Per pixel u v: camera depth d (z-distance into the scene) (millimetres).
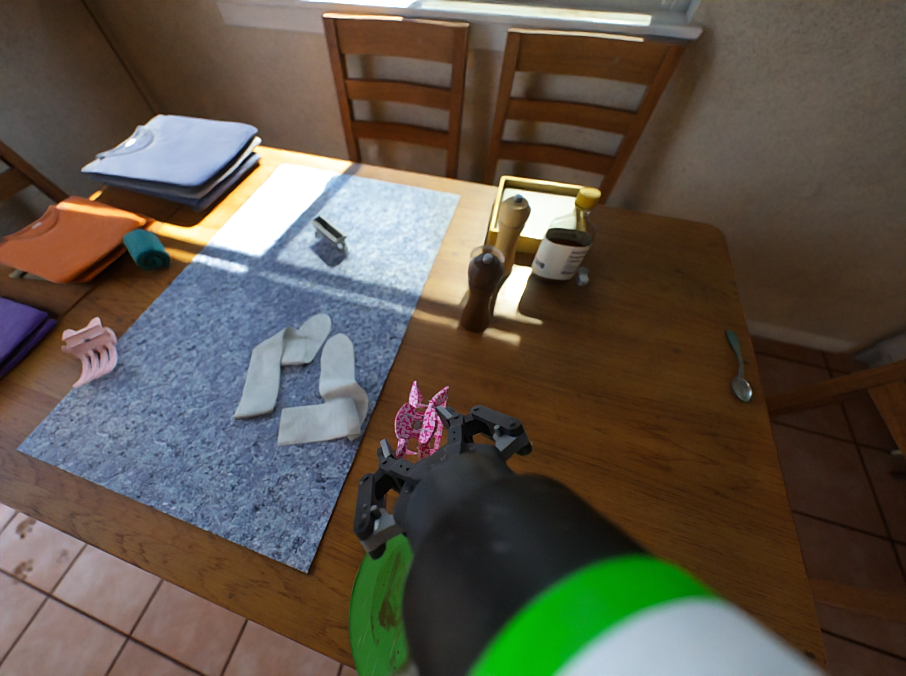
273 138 1289
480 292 454
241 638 908
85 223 663
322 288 604
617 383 497
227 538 398
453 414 286
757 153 856
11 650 905
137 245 603
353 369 513
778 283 1155
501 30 795
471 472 160
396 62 932
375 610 351
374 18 811
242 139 765
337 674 867
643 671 62
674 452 443
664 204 1042
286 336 547
